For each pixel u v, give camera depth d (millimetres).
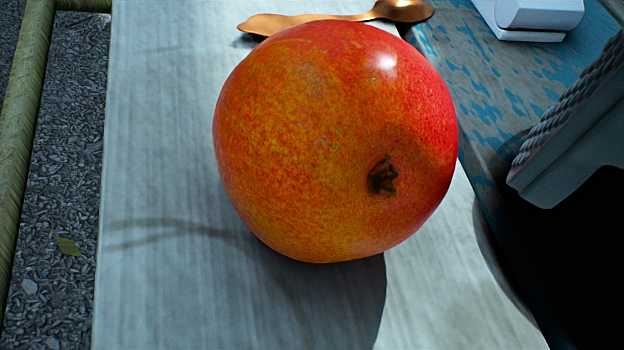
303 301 182
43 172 1152
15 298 967
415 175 150
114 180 200
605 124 92
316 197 142
